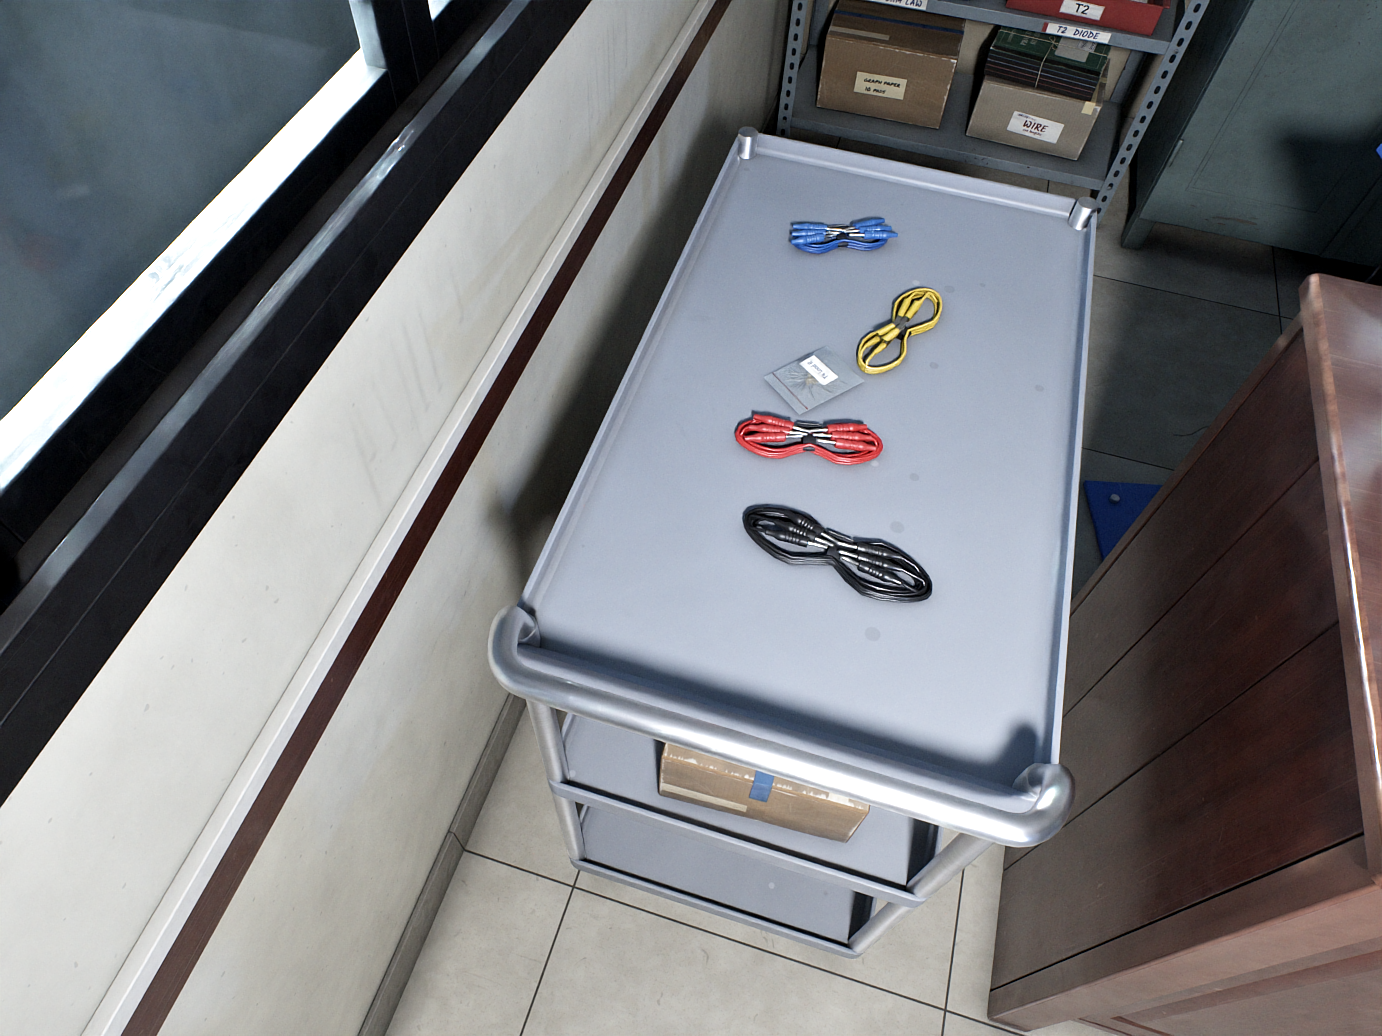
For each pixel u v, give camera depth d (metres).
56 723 0.551
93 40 1.671
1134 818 1.054
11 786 0.530
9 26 1.513
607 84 1.216
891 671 0.759
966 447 0.898
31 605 0.515
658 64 1.414
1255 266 2.377
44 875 0.583
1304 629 0.813
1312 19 1.848
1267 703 0.840
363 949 1.181
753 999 1.375
